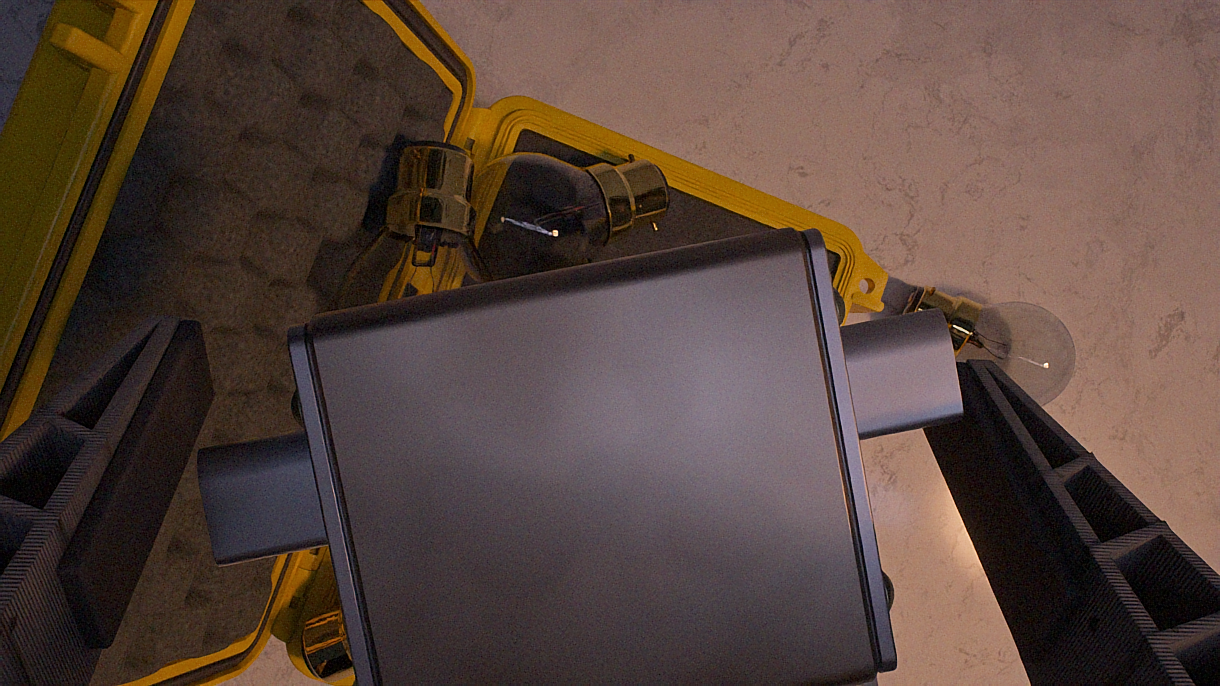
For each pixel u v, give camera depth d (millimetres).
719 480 88
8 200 185
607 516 88
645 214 308
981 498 99
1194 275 433
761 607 89
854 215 408
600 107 392
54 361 183
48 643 73
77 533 76
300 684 374
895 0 411
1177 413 432
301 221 250
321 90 232
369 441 86
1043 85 422
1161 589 87
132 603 235
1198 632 77
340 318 86
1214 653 82
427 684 87
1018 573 91
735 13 400
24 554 70
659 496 88
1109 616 80
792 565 89
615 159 325
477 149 318
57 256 177
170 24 183
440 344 86
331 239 262
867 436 102
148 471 86
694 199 331
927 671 414
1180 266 432
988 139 418
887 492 411
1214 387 435
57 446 84
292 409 88
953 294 415
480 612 87
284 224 240
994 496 97
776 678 89
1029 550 90
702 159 398
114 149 181
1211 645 80
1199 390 434
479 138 316
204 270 223
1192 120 433
